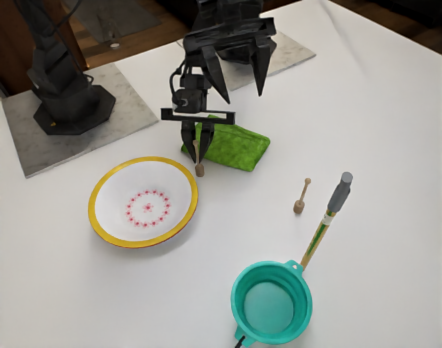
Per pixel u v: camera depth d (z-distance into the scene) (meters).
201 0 0.449
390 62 0.961
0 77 1.317
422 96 0.854
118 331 0.489
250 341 0.433
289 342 0.477
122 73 0.934
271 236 0.591
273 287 0.528
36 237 0.593
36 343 0.478
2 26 1.201
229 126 0.742
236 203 0.639
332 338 0.480
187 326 0.493
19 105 0.830
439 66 0.946
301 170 0.692
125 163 0.646
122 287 0.532
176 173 0.641
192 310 0.508
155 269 0.552
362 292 0.523
